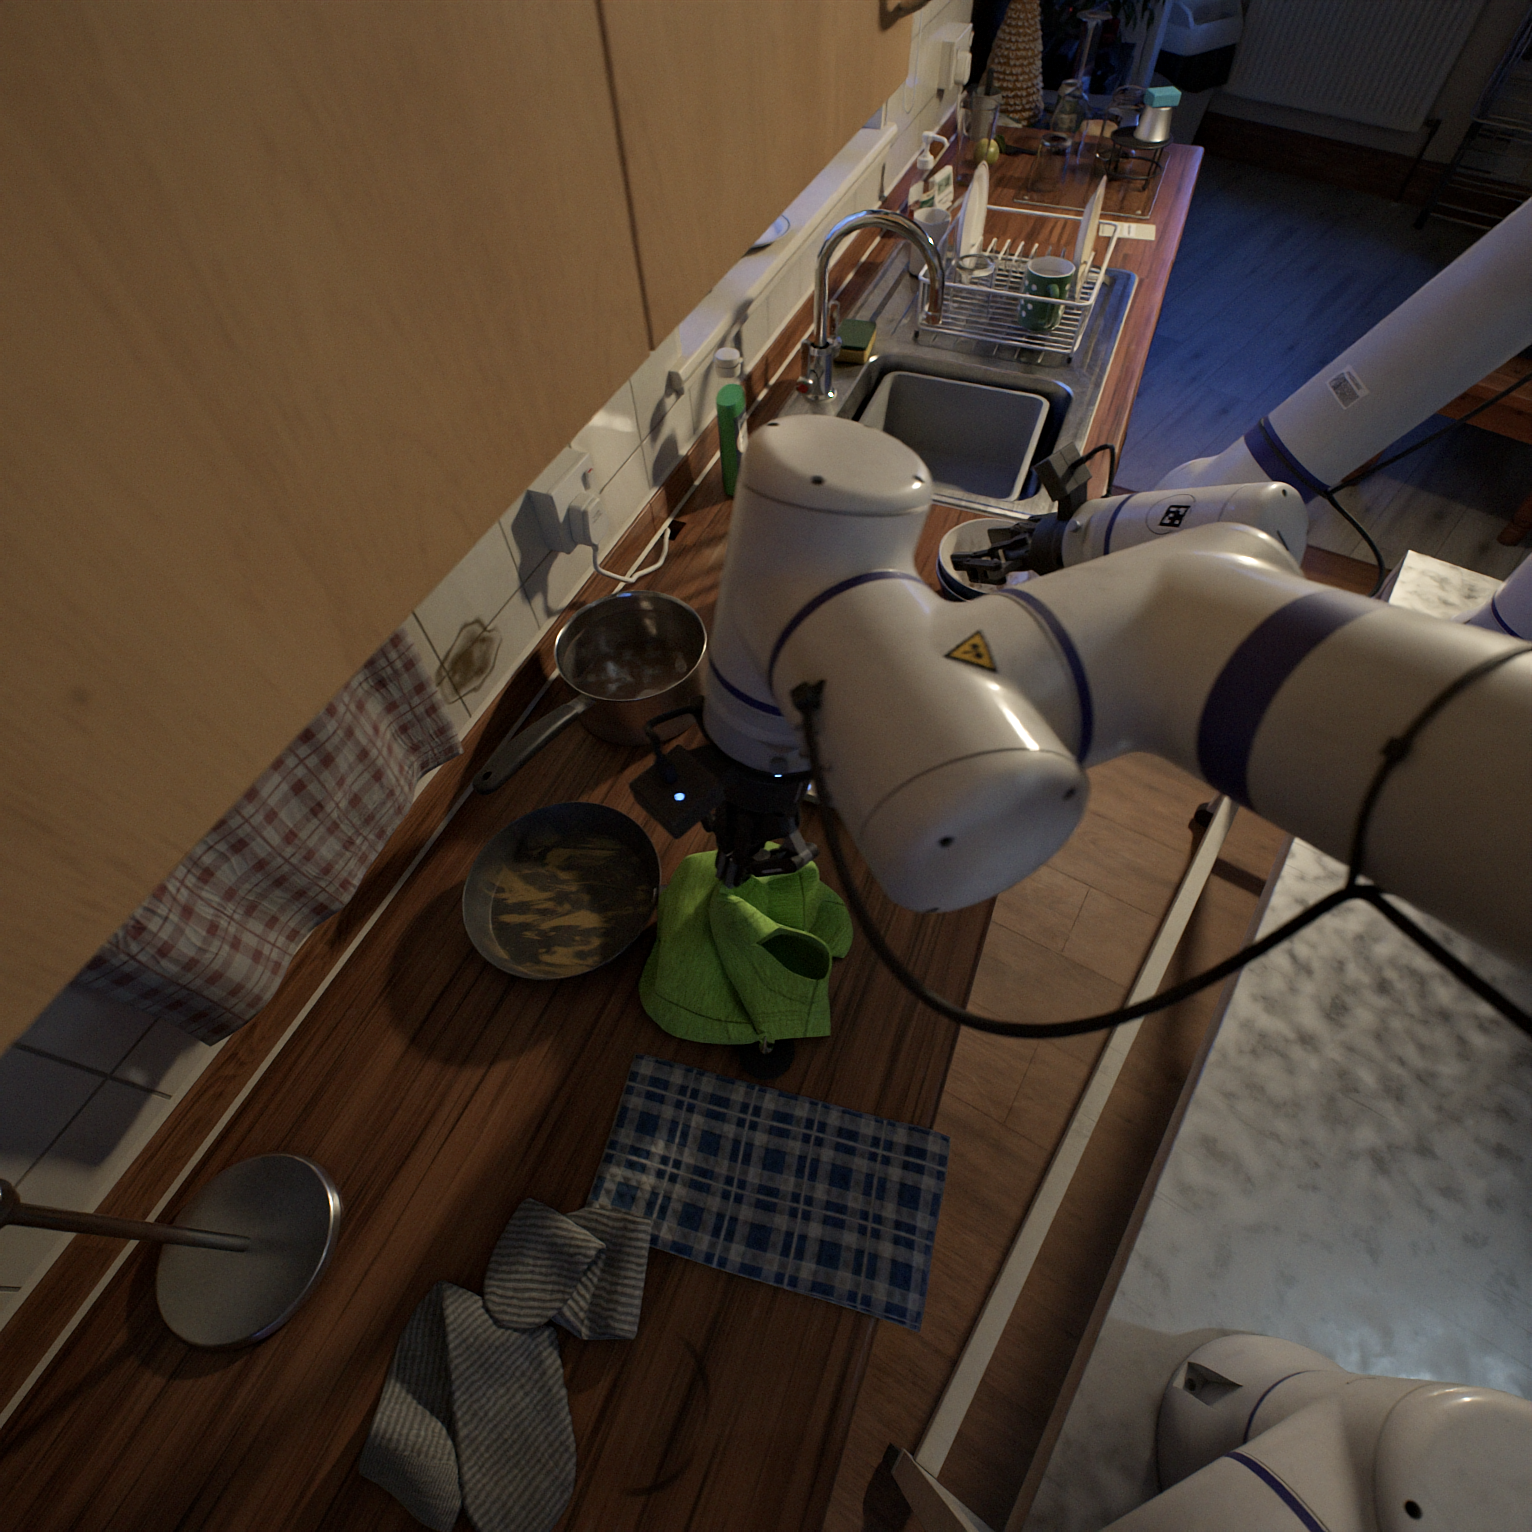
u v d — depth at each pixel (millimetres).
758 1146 711
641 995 784
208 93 212
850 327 1465
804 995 735
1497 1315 708
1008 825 324
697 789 487
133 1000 558
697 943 748
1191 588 357
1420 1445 446
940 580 1037
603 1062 761
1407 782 262
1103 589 370
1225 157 4210
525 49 305
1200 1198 766
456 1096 746
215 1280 656
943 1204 1485
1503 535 2453
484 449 350
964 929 828
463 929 842
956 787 310
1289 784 303
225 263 228
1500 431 2293
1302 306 3322
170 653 247
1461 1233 744
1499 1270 727
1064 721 355
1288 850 980
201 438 237
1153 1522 482
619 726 939
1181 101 3889
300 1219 680
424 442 317
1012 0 2131
